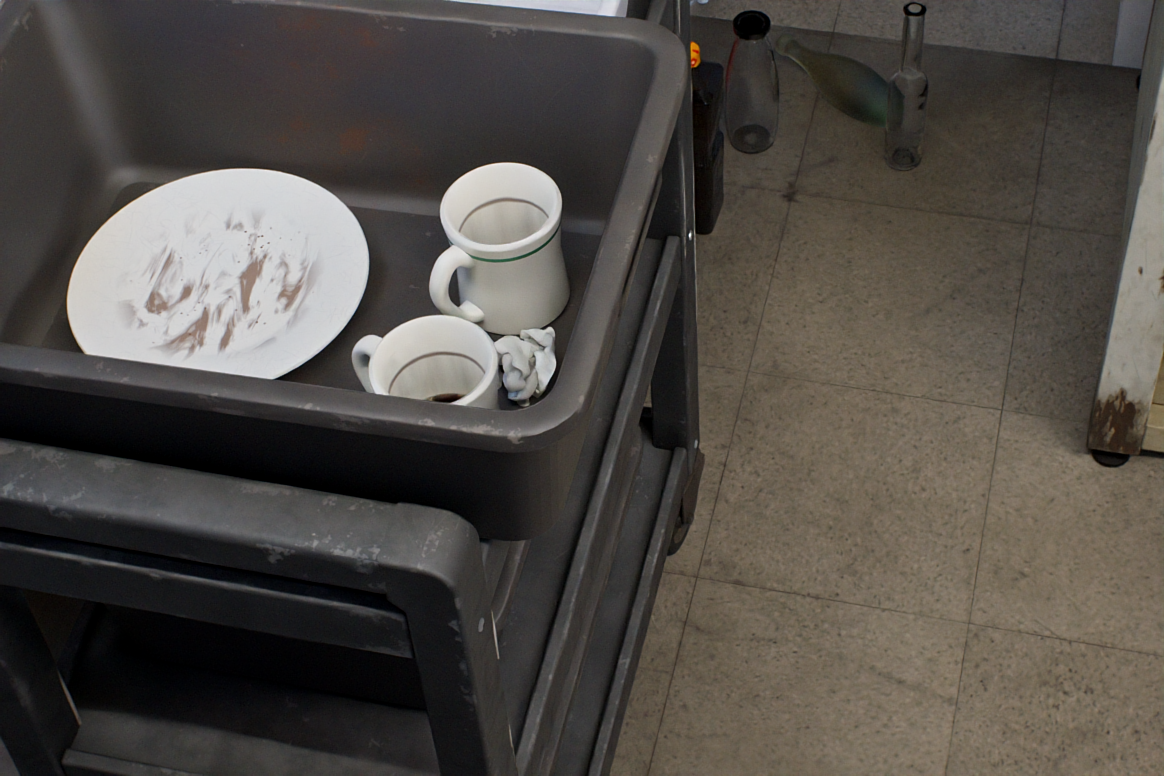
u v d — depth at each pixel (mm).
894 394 2607
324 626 1494
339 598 1473
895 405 2596
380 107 1646
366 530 1423
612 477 1928
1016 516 2485
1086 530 2467
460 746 1572
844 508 2506
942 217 2785
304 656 1747
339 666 1747
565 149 1630
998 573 2437
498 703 1582
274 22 1614
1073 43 2975
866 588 2435
